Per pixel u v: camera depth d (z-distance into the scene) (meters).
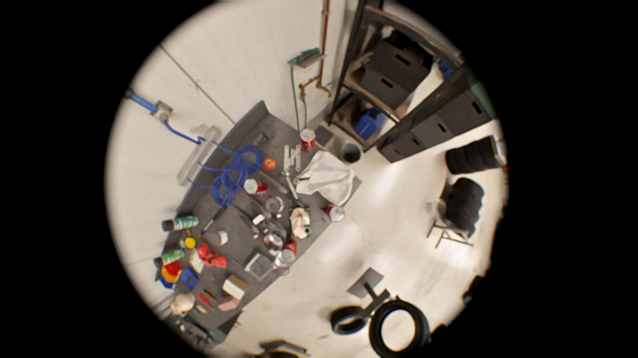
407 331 0.964
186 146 0.346
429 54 0.393
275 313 1.193
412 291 1.158
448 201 1.243
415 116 0.880
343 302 1.209
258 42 0.263
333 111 1.223
